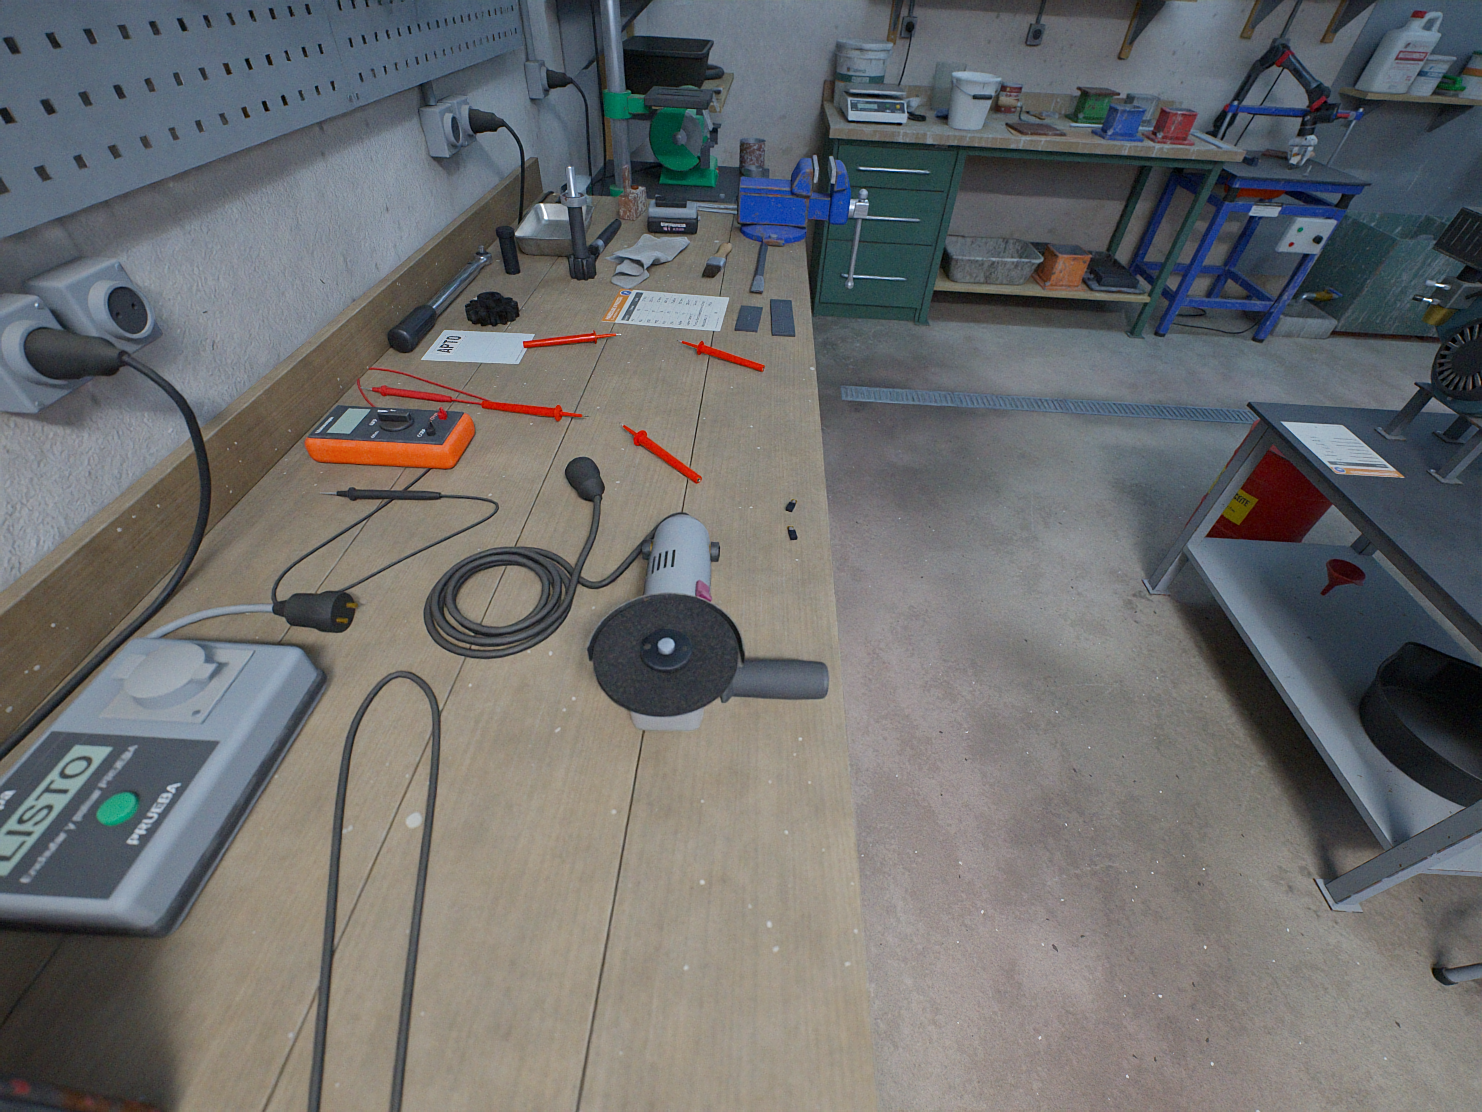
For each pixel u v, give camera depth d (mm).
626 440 854
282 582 644
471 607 631
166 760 438
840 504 2223
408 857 459
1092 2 2942
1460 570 1162
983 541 2113
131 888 382
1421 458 1434
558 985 406
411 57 1011
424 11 1040
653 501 763
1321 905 1325
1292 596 1699
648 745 531
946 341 3210
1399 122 3200
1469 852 1214
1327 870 1378
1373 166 3333
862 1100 372
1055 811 1448
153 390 660
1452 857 1206
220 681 482
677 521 648
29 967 401
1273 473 1849
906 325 3330
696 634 520
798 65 3146
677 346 1060
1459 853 1134
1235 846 1407
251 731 465
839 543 2075
